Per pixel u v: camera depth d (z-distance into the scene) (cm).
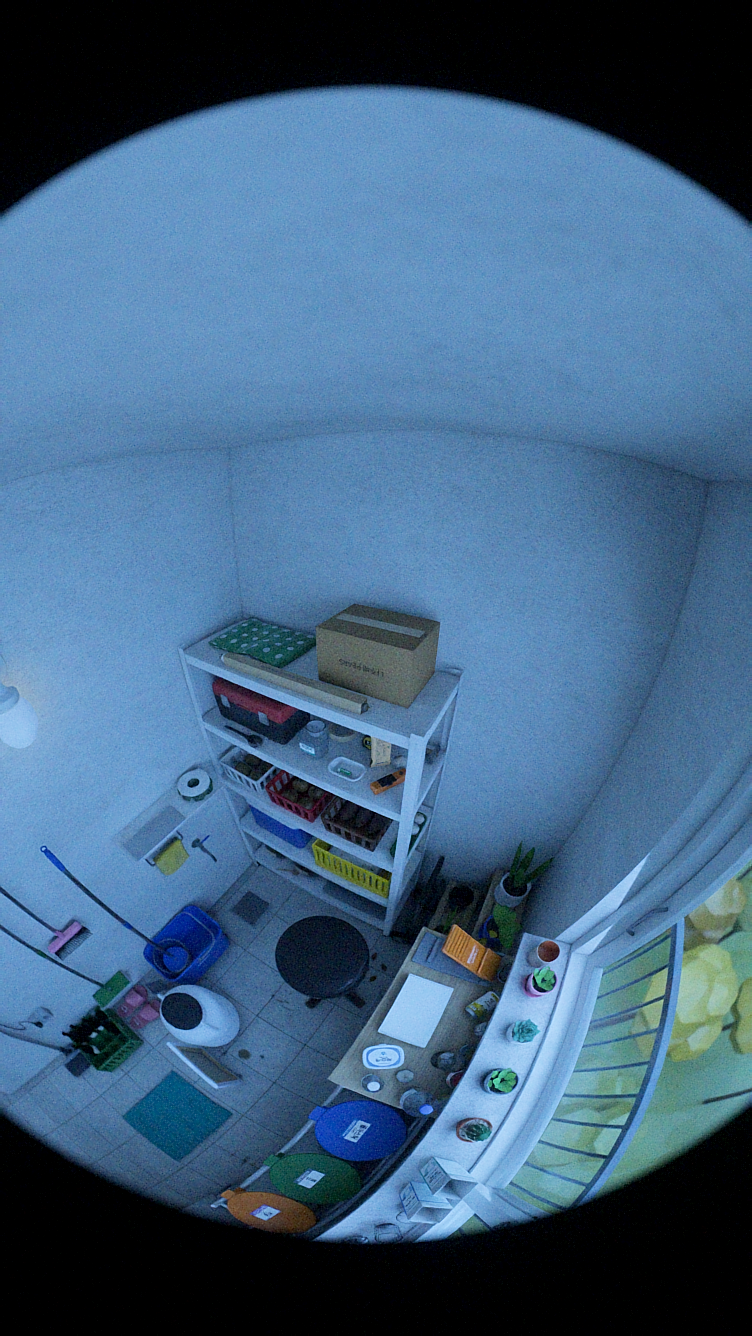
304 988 90.4
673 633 77.3
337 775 118.6
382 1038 70.6
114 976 103.3
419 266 11.4
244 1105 66.9
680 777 54.5
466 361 28.4
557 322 15.3
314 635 141.0
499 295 13.6
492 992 79.6
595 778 108.3
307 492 113.6
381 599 119.4
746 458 25.8
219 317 16.5
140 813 123.6
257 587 144.5
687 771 52.3
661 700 77.3
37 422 25.2
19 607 68.5
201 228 5.8
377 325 20.9
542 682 104.5
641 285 7.0
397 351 27.3
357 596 123.4
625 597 81.3
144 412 40.2
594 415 38.9
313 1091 81.6
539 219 5.1
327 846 168.5
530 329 17.7
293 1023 117.6
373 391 45.4
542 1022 58.7
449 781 141.7
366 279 13.3
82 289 6.8
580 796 114.3
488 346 23.2
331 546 119.1
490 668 111.4
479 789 136.0
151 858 130.8
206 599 135.2
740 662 41.1
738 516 42.5
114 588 97.3
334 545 118.4
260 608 149.1
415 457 92.2
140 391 29.6
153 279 9.0
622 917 61.2
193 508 115.9
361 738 137.3
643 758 79.0
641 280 6.6
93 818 102.1
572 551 83.8
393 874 126.1
